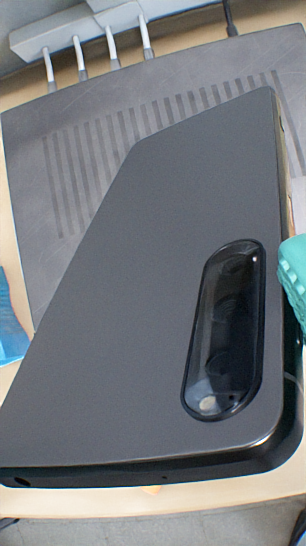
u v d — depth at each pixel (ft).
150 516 3.931
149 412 0.248
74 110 1.402
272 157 0.406
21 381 0.337
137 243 0.412
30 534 4.203
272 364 0.230
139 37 1.546
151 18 1.544
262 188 0.373
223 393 0.228
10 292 1.617
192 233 0.375
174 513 3.883
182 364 0.265
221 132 0.519
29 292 1.413
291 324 0.251
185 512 3.861
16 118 1.449
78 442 0.256
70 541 4.101
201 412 0.226
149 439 0.232
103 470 0.235
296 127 1.252
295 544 3.221
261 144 0.439
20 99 1.641
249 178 0.398
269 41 1.275
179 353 0.274
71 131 1.401
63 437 0.266
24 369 0.348
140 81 1.358
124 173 0.580
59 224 1.397
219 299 0.288
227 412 0.217
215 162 0.461
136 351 0.296
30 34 1.390
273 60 1.271
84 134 1.391
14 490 1.596
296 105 1.253
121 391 0.273
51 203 1.406
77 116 1.399
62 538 4.121
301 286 0.217
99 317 0.350
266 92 0.554
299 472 1.373
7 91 1.657
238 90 1.291
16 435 0.289
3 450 0.283
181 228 0.391
